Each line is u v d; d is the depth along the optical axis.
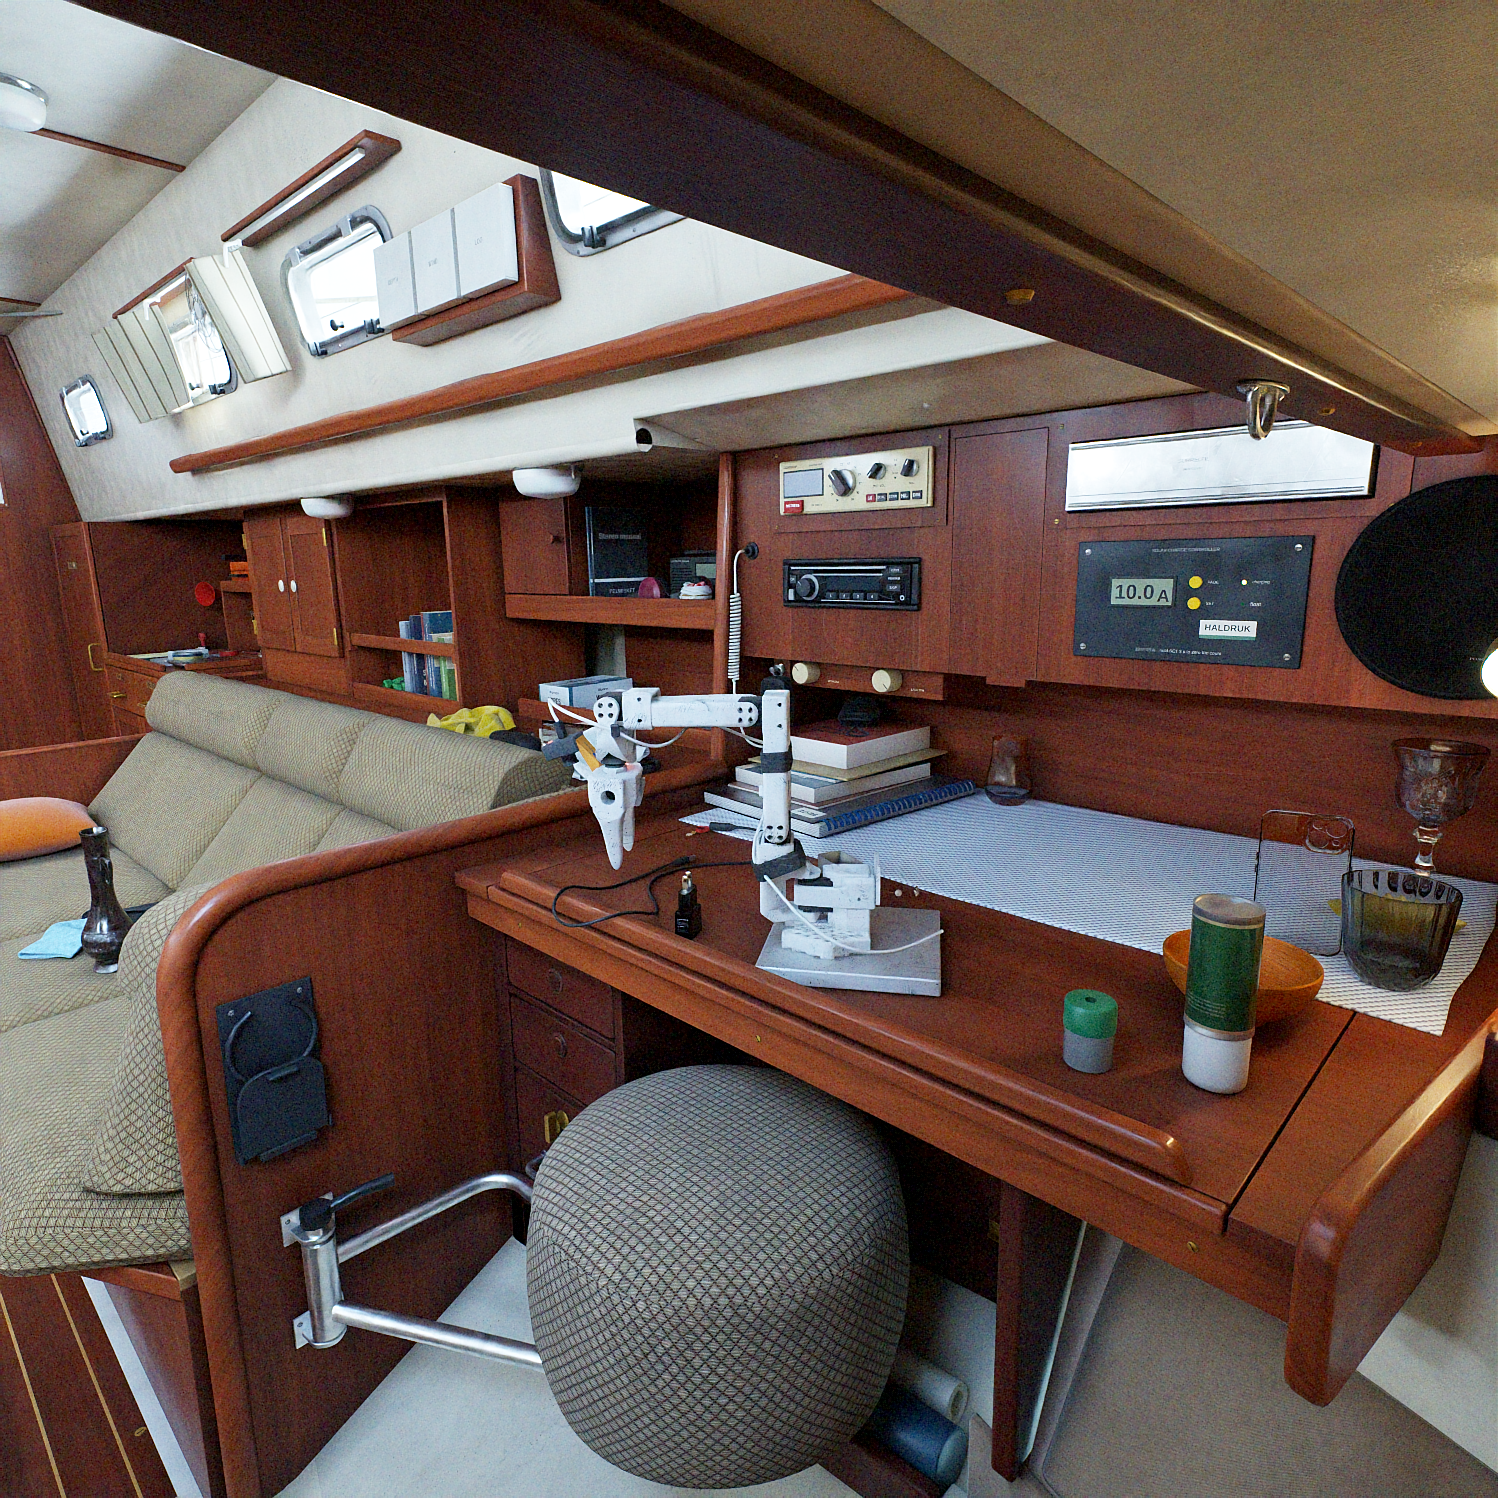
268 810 1.951
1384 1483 0.593
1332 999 0.817
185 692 2.486
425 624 2.235
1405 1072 0.708
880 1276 0.816
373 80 0.131
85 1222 1.047
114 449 3.048
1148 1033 0.768
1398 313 0.305
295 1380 1.133
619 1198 0.839
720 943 0.959
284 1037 1.062
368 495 2.249
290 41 0.122
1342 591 0.918
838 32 0.134
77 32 1.499
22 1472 1.179
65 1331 1.388
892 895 1.086
